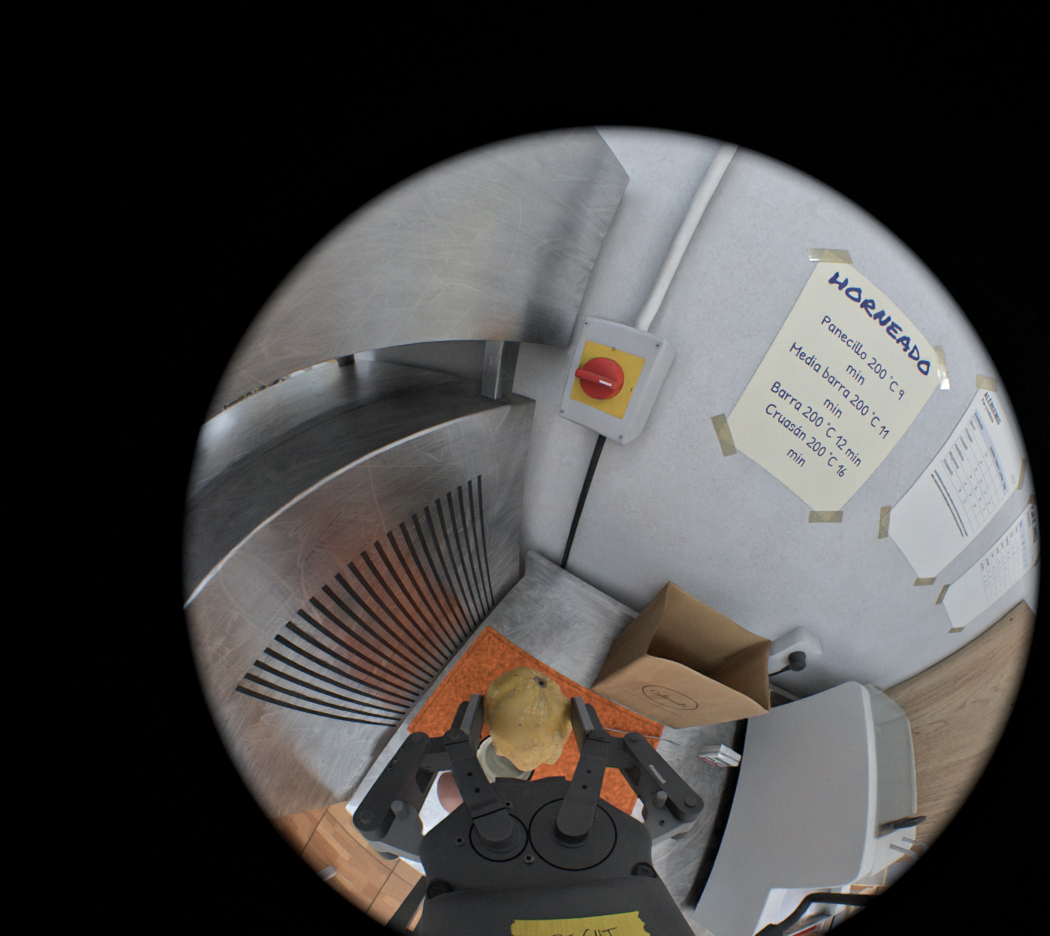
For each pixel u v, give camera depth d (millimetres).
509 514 374
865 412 153
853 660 366
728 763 348
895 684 332
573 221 87
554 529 500
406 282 53
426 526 212
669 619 393
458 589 331
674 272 143
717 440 270
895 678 323
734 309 158
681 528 377
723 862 203
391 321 66
